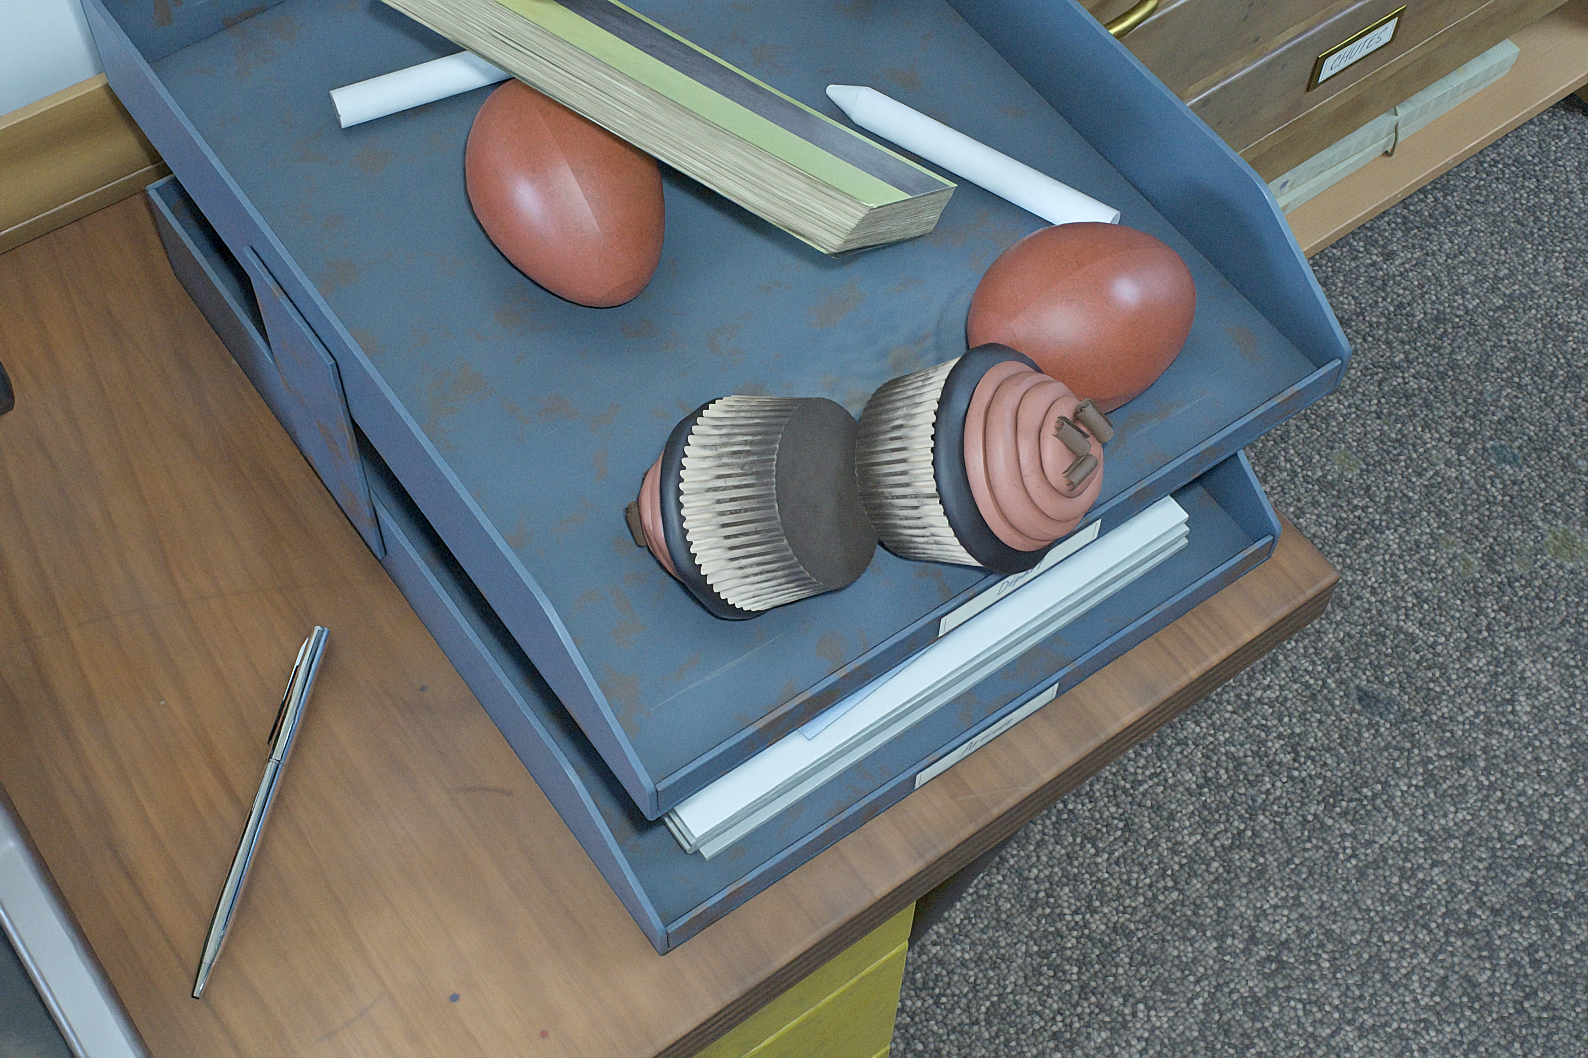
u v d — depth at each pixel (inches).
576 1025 27.81
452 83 29.77
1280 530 30.92
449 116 29.93
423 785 29.46
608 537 26.55
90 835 28.99
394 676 30.30
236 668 30.31
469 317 28.20
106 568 31.08
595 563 26.36
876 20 31.01
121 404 32.52
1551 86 70.72
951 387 24.56
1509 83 70.75
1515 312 70.60
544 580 26.22
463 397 27.56
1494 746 62.60
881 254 28.86
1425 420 68.36
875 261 28.80
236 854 28.59
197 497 31.72
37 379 32.72
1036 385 24.67
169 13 29.84
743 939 28.44
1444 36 61.68
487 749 29.76
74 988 26.05
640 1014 27.90
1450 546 66.01
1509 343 69.96
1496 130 69.77
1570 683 63.70
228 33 30.63
